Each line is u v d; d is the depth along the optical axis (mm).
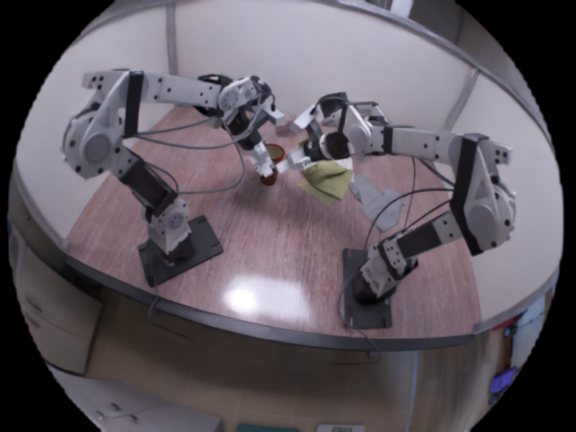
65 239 453
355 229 623
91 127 161
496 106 464
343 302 485
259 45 706
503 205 161
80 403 195
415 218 688
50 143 314
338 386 1006
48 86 189
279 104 931
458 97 677
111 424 233
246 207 620
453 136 194
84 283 1091
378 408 912
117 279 437
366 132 323
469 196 199
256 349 1101
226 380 966
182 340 1058
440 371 1040
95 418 186
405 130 257
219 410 849
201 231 543
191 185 644
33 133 218
